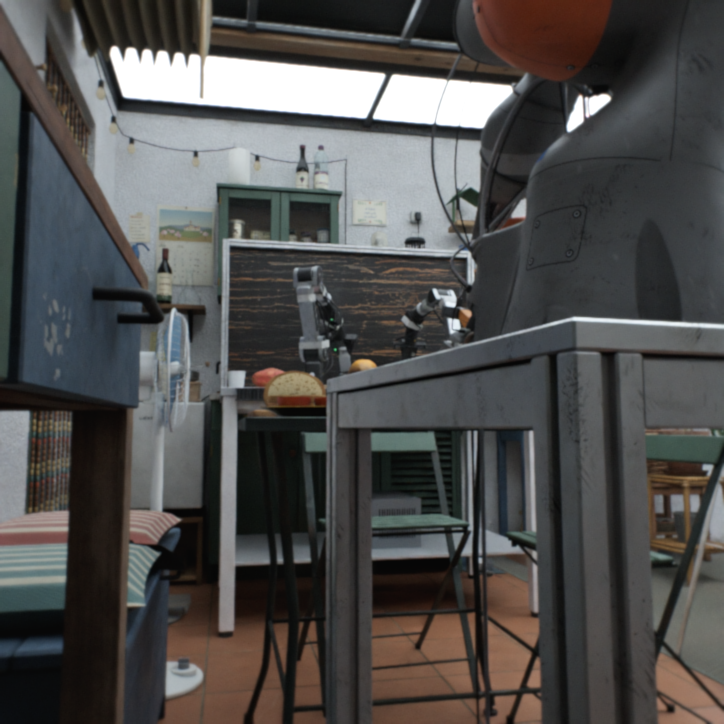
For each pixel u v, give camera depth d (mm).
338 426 727
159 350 1850
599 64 631
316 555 1876
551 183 594
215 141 3777
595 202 558
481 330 692
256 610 2661
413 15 2885
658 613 2601
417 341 3313
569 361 334
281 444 1098
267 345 3165
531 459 2603
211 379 3648
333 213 3606
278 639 2298
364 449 736
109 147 3489
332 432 742
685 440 1478
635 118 564
